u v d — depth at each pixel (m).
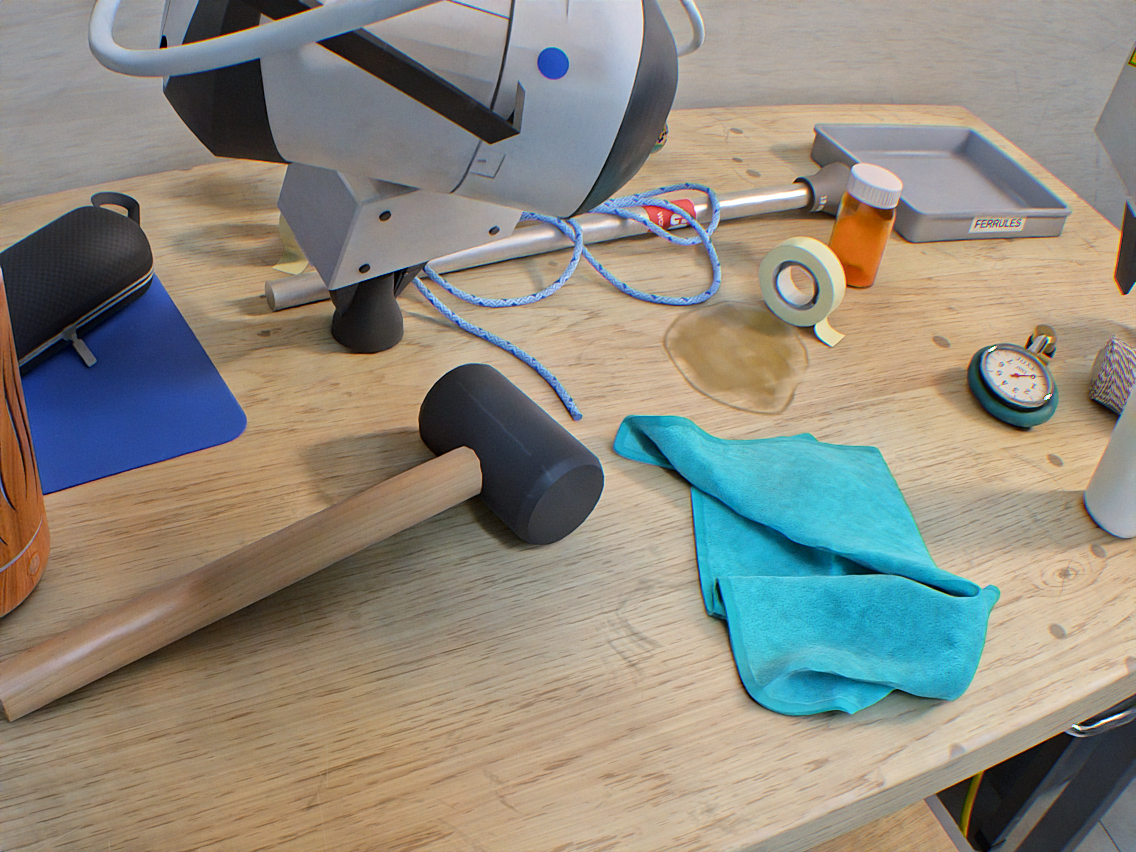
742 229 0.800
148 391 0.659
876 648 0.522
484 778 0.498
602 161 0.384
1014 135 1.089
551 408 0.657
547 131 0.376
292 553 0.539
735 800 0.490
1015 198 0.880
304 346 0.690
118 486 0.610
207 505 0.602
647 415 0.618
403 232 0.571
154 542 0.584
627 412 0.656
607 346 0.697
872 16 0.923
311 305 0.718
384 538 0.564
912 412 0.669
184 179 0.823
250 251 0.758
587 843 0.477
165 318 0.705
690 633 0.551
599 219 0.753
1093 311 0.772
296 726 0.514
